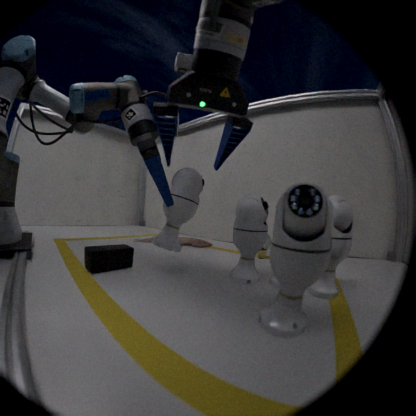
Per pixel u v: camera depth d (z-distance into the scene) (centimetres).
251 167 59.3
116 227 86.6
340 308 12.0
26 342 7.3
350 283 17.3
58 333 10.1
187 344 11.8
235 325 14.4
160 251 46.0
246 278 25.5
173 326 14.6
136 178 104.4
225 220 66.5
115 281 24.3
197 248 52.1
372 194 26.9
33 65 18.4
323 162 39.7
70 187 74.1
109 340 11.2
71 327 11.6
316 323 11.3
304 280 10.9
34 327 9.5
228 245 57.9
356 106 27.4
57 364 6.6
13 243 24.5
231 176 65.5
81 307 15.4
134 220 104.4
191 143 81.1
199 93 16.7
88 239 51.1
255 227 25.2
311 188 11.9
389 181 21.5
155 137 32.5
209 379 7.6
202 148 76.1
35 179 60.6
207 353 10.5
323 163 39.7
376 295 10.3
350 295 13.9
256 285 24.3
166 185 27.4
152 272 30.0
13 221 25.8
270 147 53.6
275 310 13.3
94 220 84.6
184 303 19.6
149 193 102.0
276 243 13.8
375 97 19.5
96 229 73.3
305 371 5.8
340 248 15.2
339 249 15.3
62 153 69.3
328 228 10.4
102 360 8.6
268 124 53.6
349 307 11.4
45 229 56.2
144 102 29.7
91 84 23.5
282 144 50.4
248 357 9.4
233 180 64.9
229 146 23.1
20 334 6.9
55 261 27.4
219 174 69.1
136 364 8.9
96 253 25.9
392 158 19.8
